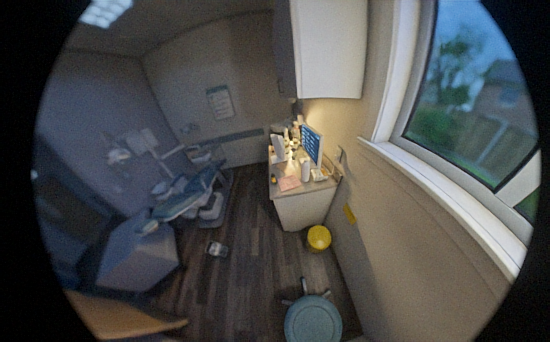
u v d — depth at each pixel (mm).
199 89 1390
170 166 1612
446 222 125
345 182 670
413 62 178
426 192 178
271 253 1084
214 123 1835
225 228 1368
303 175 762
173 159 1704
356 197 564
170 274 654
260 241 1212
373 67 269
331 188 780
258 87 1601
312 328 289
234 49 1139
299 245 1137
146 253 489
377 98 298
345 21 195
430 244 160
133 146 890
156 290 517
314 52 269
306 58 281
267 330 464
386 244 336
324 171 803
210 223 1403
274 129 1772
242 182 2198
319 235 893
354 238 595
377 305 298
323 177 769
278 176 888
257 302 666
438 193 146
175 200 968
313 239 877
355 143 509
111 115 533
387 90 255
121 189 680
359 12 167
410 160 263
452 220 111
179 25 602
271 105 1840
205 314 507
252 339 392
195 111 1600
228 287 764
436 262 128
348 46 253
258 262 1002
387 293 267
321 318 326
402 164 253
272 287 786
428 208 179
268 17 903
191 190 1239
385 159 313
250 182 2175
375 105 317
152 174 1204
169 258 686
